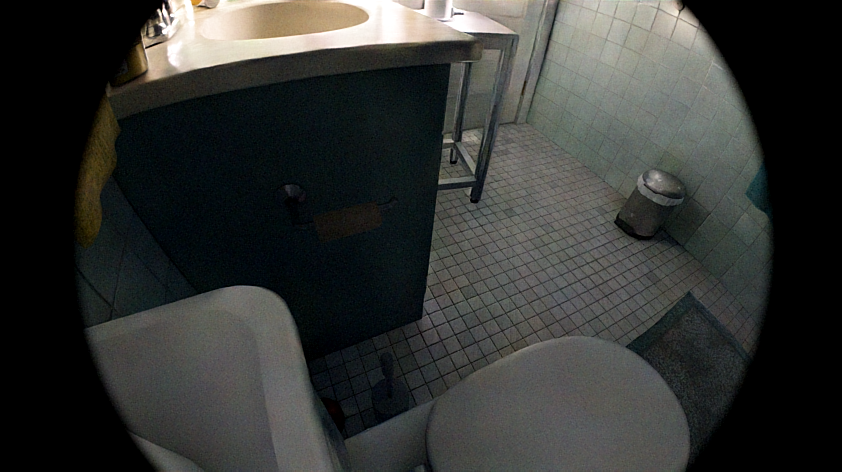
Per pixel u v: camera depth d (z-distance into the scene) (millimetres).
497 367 520
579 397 484
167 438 140
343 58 376
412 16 536
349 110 446
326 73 380
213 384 164
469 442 435
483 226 1379
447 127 1899
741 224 1086
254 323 193
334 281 708
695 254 1316
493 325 1047
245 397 161
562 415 464
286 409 161
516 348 994
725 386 886
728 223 1141
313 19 710
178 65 330
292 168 471
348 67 386
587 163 1768
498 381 502
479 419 459
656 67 1236
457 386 498
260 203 488
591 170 1756
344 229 467
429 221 703
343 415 815
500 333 1028
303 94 402
